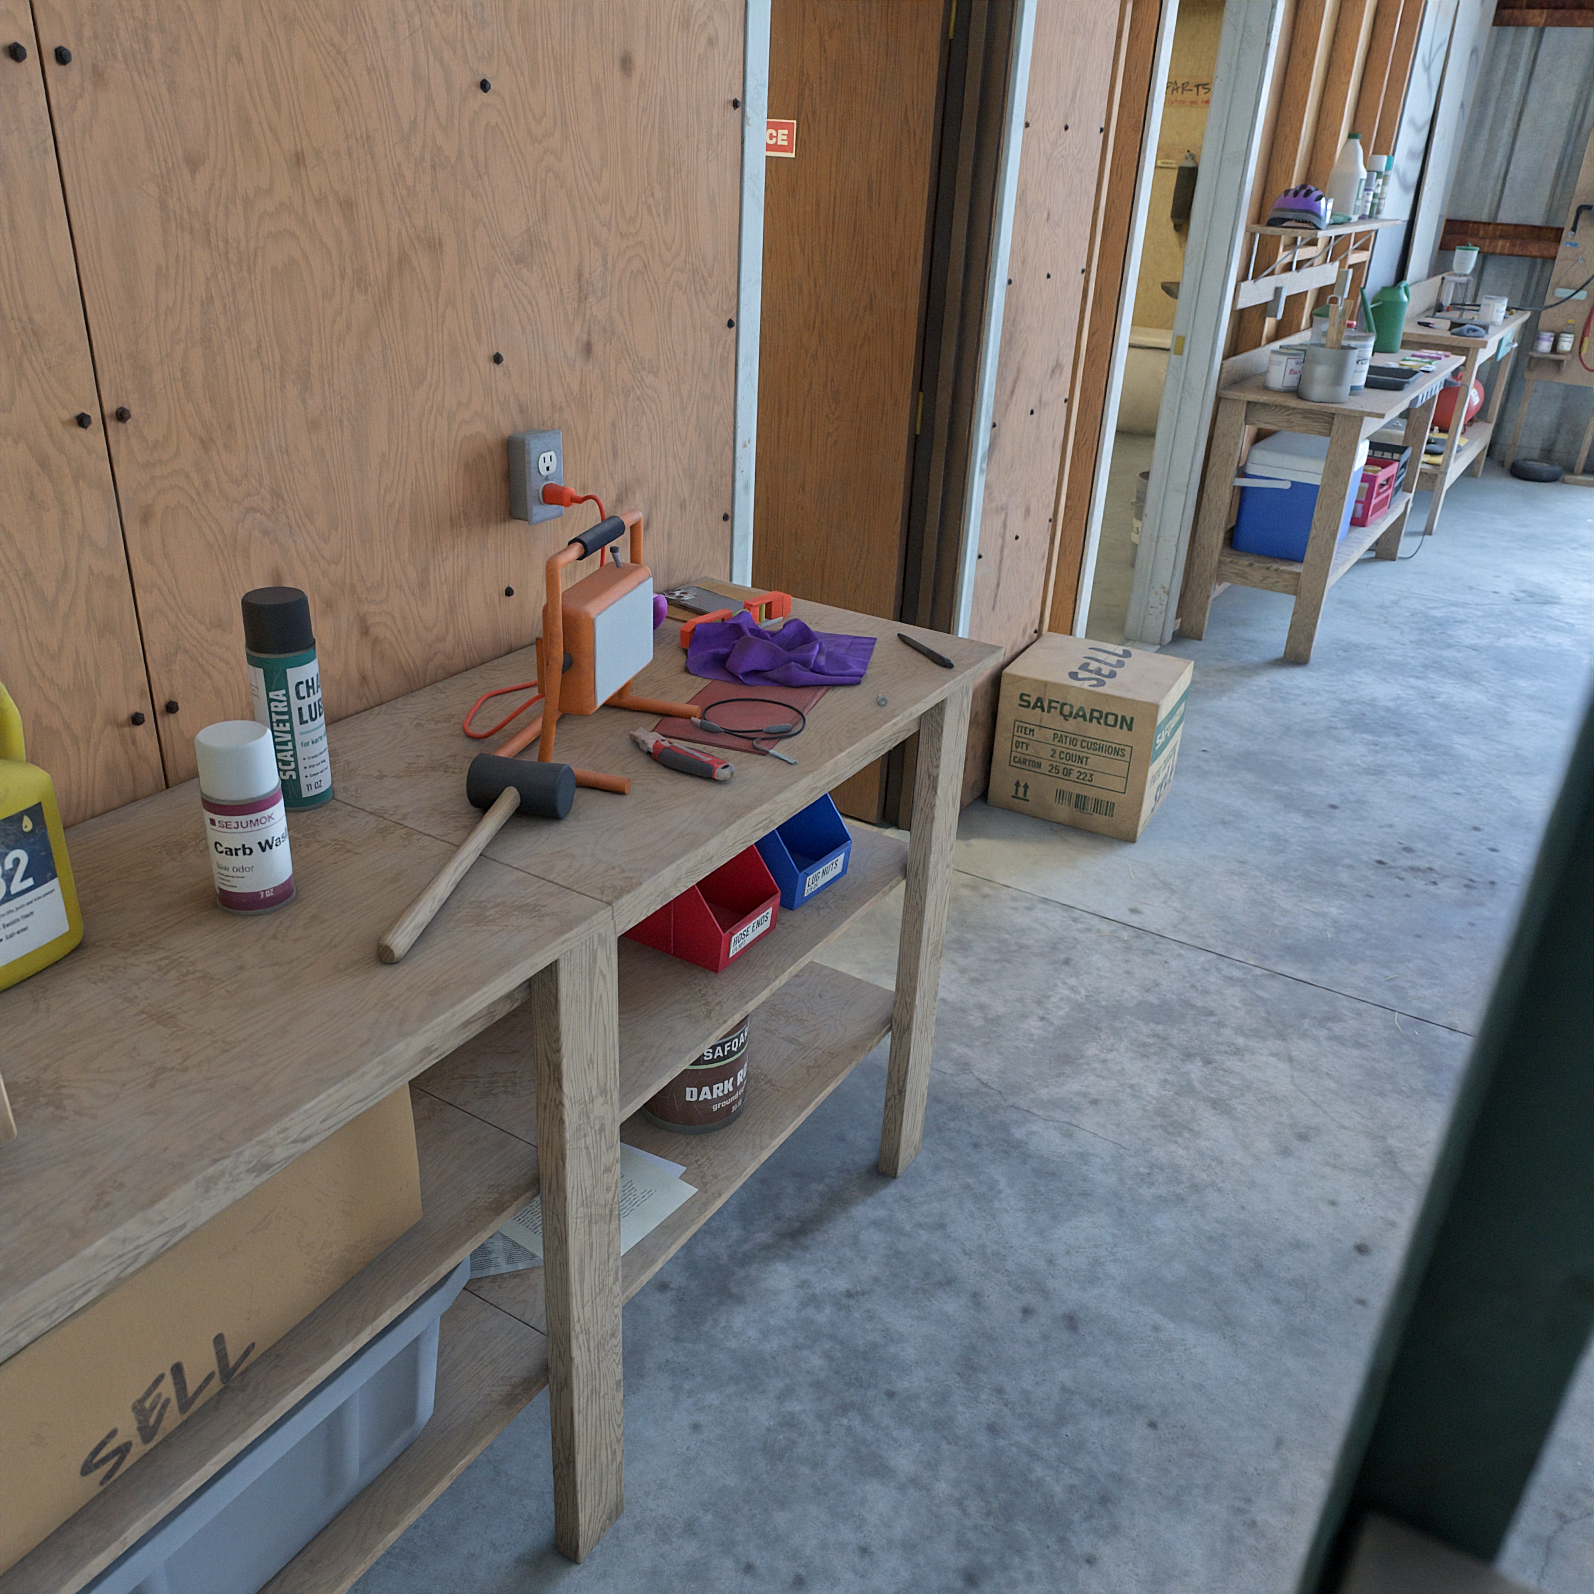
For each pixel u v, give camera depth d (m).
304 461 1.496
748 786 1.517
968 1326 2.028
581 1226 1.446
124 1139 0.959
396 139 1.485
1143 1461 1.835
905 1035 2.179
